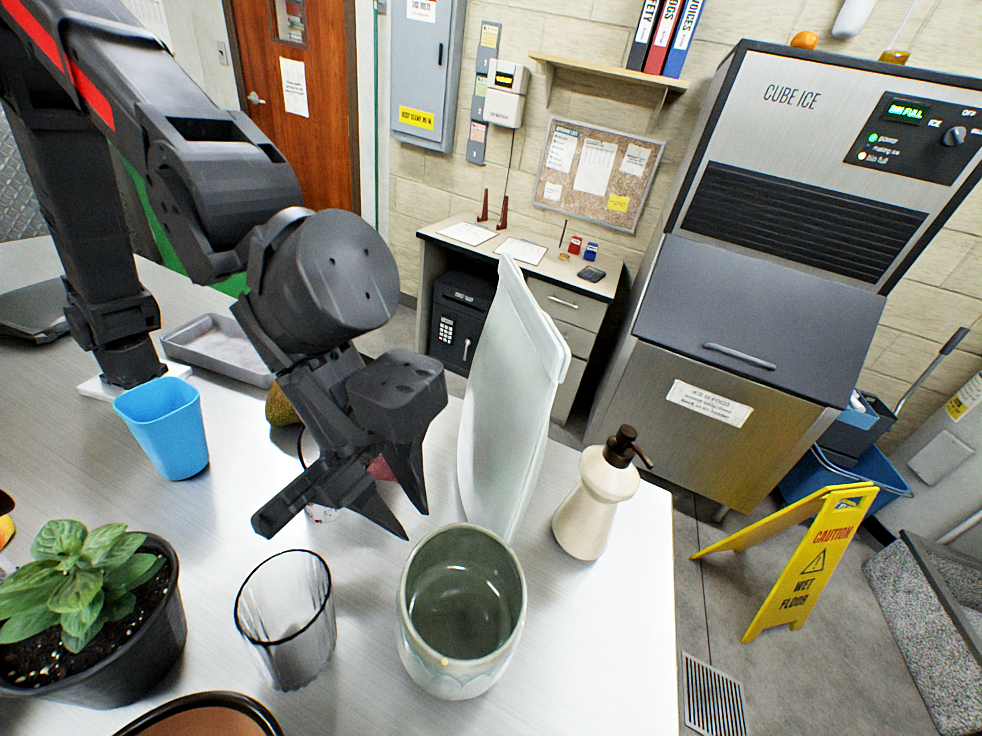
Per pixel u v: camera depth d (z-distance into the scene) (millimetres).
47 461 424
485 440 379
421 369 216
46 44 227
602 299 1594
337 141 2390
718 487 1576
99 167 347
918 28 1320
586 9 1637
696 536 1639
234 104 2559
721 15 1490
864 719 1201
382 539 425
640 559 465
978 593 1511
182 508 411
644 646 387
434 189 2283
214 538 392
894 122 1060
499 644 354
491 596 387
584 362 1779
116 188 369
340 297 188
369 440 246
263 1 2167
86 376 530
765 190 1234
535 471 345
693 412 1467
